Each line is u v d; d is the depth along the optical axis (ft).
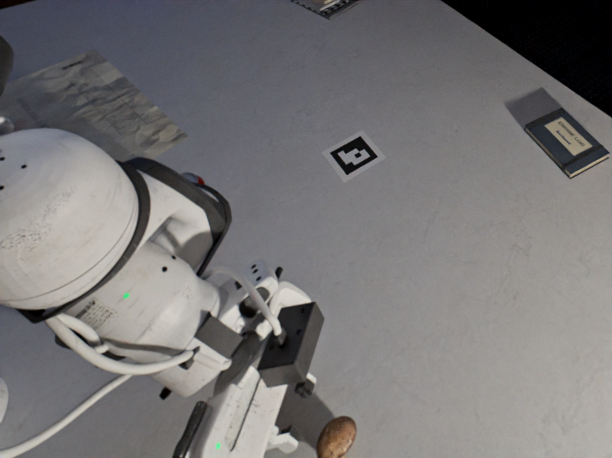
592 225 3.404
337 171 3.656
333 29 4.905
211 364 2.143
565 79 8.738
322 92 4.250
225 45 4.687
